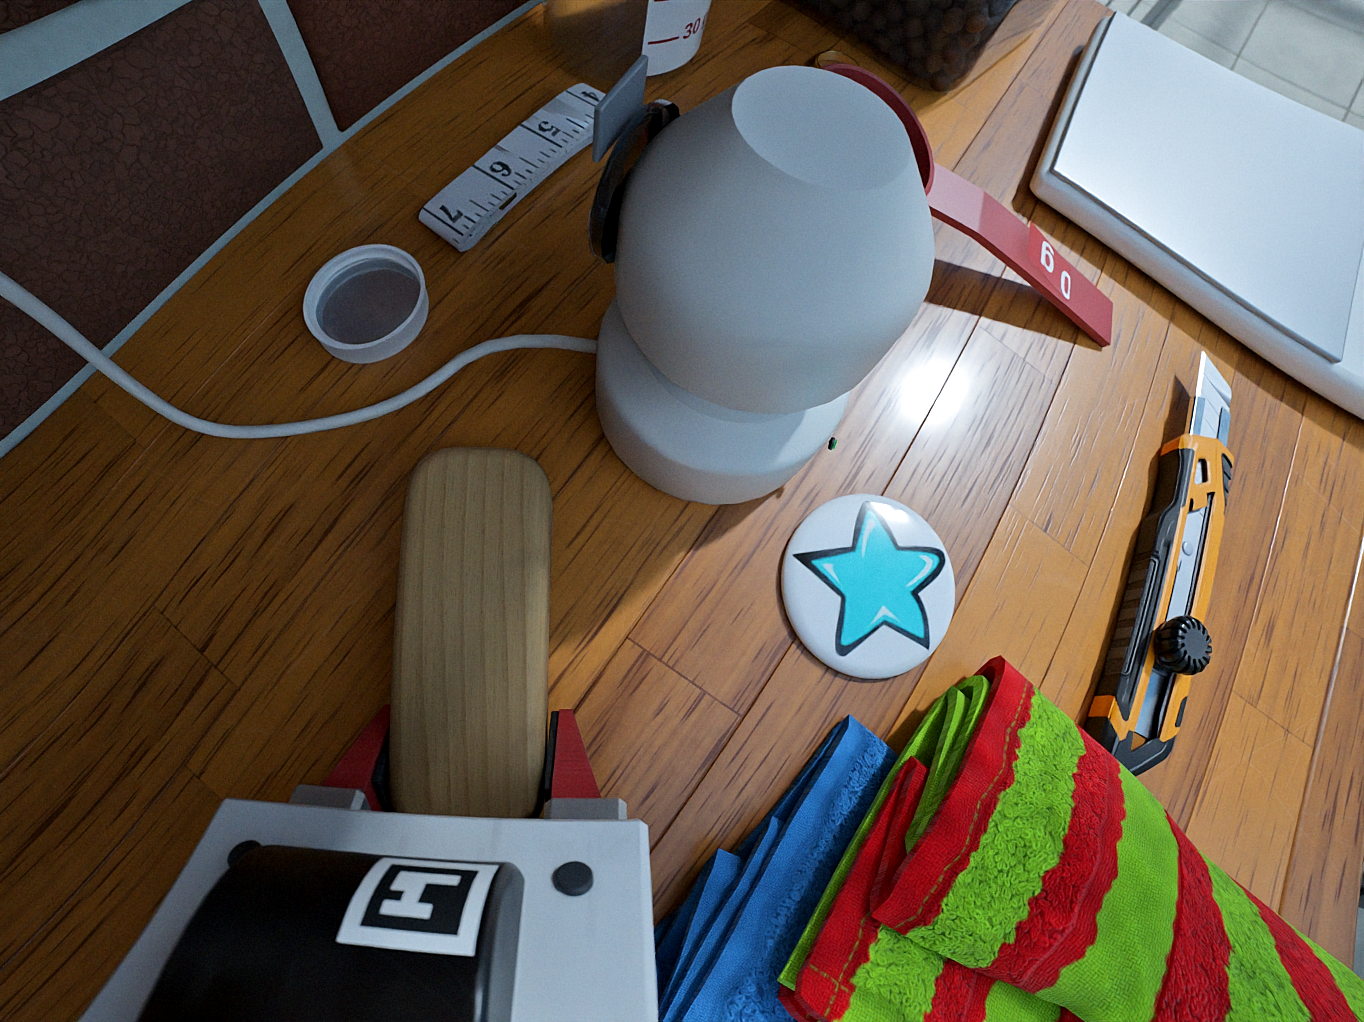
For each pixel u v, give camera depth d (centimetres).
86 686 15.9
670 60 23.5
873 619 18.8
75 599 16.5
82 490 17.5
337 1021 6.1
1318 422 24.6
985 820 13.6
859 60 27.1
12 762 15.1
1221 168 25.8
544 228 22.0
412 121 22.9
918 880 13.1
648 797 17.2
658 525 19.4
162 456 18.1
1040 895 12.7
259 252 20.5
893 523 19.8
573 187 22.7
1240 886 15.5
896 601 19.1
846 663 18.5
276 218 21.0
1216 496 20.8
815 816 16.3
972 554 20.4
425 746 13.8
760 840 16.1
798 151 9.9
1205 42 186.6
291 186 21.5
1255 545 22.2
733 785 17.6
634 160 13.5
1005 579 20.3
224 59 16.0
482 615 14.8
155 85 15.0
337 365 19.7
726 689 18.3
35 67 13.4
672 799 17.3
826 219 10.0
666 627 18.6
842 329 11.3
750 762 17.8
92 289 16.7
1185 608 19.7
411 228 21.4
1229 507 22.5
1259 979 12.8
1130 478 22.2
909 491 20.8
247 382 19.2
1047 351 23.3
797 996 11.9
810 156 9.9
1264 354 24.4
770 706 18.3
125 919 14.4
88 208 15.4
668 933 15.3
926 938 12.9
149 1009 6.0
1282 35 192.3
